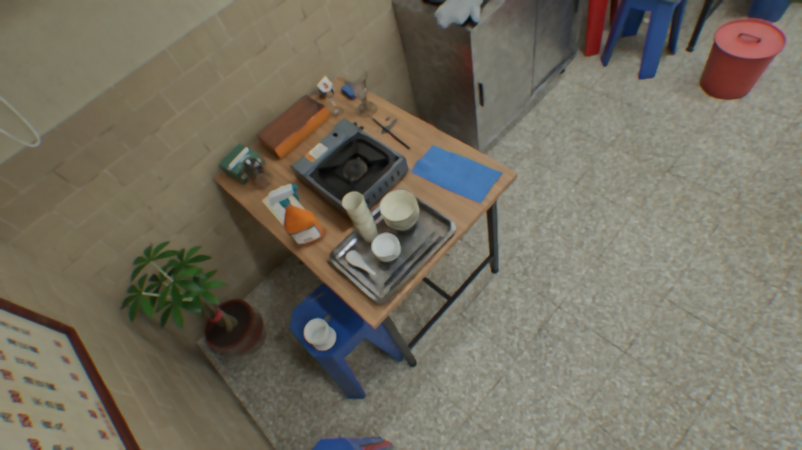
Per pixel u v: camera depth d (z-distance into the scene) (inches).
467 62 76.21
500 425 70.21
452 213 58.11
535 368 73.59
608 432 66.74
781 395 64.79
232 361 85.30
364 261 56.97
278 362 83.29
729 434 63.62
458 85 82.75
